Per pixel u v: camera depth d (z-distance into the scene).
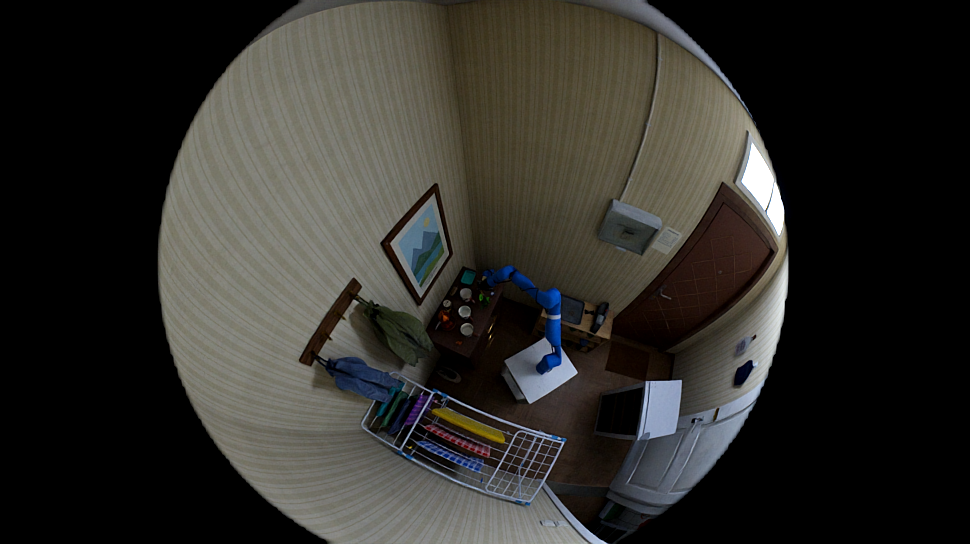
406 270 1.157
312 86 0.356
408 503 0.504
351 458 0.668
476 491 0.868
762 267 0.485
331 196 0.607
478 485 0.977
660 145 0.683
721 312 1.018
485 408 1.909
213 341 0.259
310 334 0.660
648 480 0.685
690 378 1.314
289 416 0.546
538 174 1.196
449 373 1.907
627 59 0.457
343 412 0.909
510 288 2.358
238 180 0.288
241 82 0.132
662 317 1.567
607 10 0.265
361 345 0.975
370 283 0.934
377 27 0.381
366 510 0.325
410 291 1.252
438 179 1.165
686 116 0.477
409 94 0.708
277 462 0.267
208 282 0.253
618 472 1.177
